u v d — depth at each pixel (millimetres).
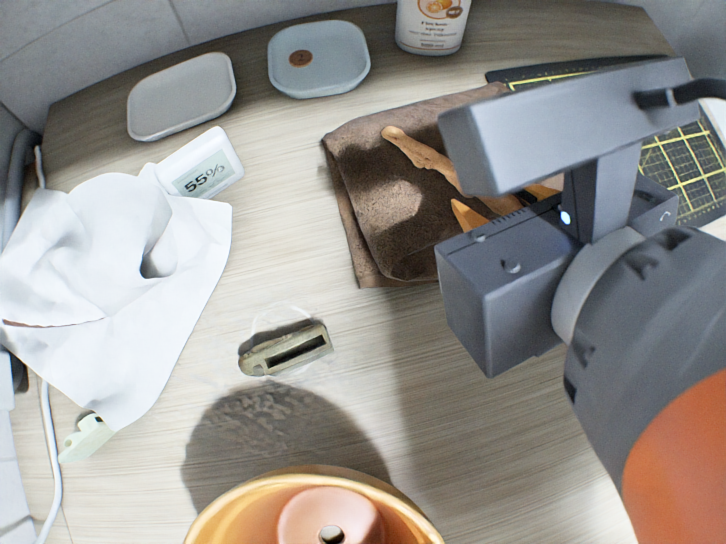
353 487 179
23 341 309
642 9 429
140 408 300
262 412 312
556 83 121
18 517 266
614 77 124
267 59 395
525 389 312
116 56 380
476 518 288
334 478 181
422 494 295
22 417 308
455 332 214
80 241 325
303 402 314
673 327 104
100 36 344
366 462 302
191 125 368
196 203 315
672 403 95
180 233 346
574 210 162
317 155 364
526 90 119
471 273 173
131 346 319
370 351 323
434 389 315
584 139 126
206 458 303
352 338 325
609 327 126
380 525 279
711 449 77
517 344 183
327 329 327
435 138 331
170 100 380
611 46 404
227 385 317
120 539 282
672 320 105
